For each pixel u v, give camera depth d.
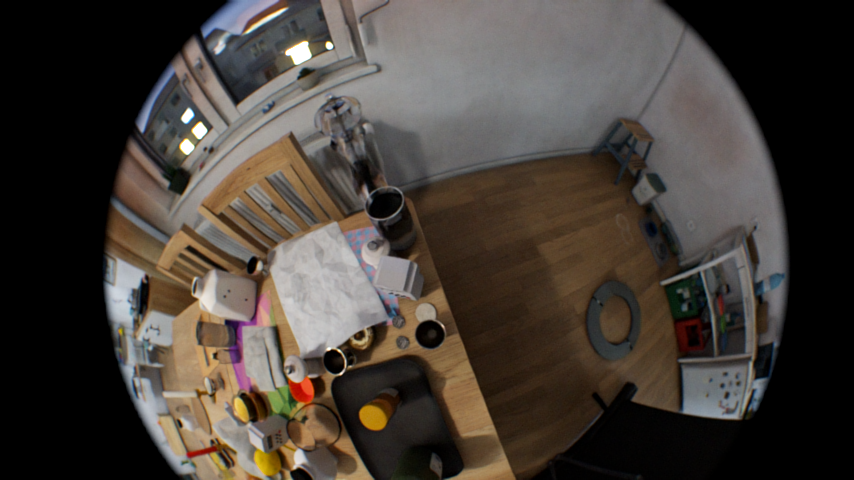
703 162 0.588
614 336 1.018
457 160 1.246
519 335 1.058
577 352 1.008
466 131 1.032
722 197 0.505
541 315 1.086
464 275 1.166
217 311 0.265
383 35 0.412
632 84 0.694
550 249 1.203
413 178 1.274
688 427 0.236
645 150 1.161
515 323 1.079
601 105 0.939
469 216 1.278
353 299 0.392
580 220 1.265
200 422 0.218
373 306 0.379
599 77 0.698
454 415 0.324
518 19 0.404
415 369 0.344
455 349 0.363
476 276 1.163
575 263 1.172
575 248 1.203
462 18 0.402
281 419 0.292
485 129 1.051
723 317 0.479
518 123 1.054
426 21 0.395
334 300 0.392
